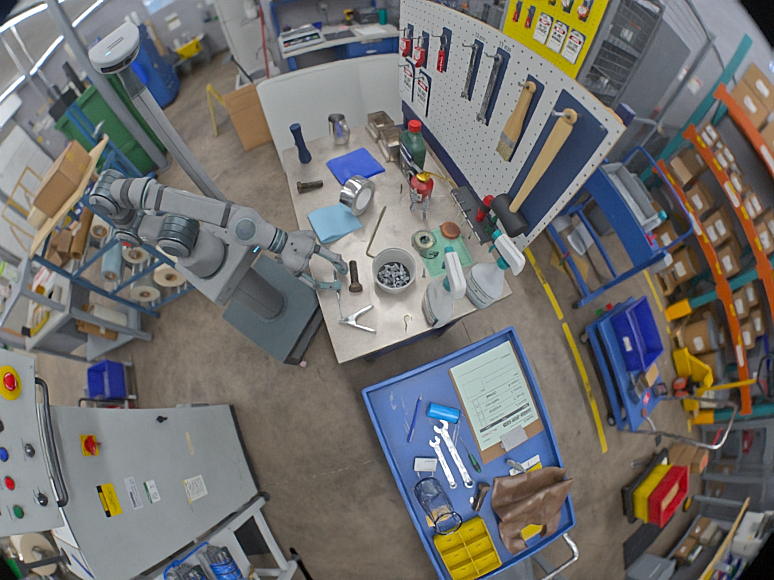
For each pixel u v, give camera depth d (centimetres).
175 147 51.5
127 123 151.6
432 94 63.2
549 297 164.3
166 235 55.6
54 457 17.2
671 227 134.0
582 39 48.1
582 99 23.9
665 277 153.1
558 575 51.8
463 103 52.6
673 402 123.6
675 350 135.8
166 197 45.4
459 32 38.4
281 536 114.5
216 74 324.1
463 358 73.1
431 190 79.2
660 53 42.6
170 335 162.0
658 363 138.8
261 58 281.4
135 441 58.0
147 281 136.4
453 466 62.5
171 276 146.5
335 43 141.8
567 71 65.5
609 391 124.8
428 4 39.7
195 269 70.2
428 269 76.1
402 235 80.2
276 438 139.2
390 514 121.7
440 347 156.4
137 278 118.3
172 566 35.2
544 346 153.1
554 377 145.6
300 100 152.6
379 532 117.1
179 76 366.1
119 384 130.2
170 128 46.7
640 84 64.0
